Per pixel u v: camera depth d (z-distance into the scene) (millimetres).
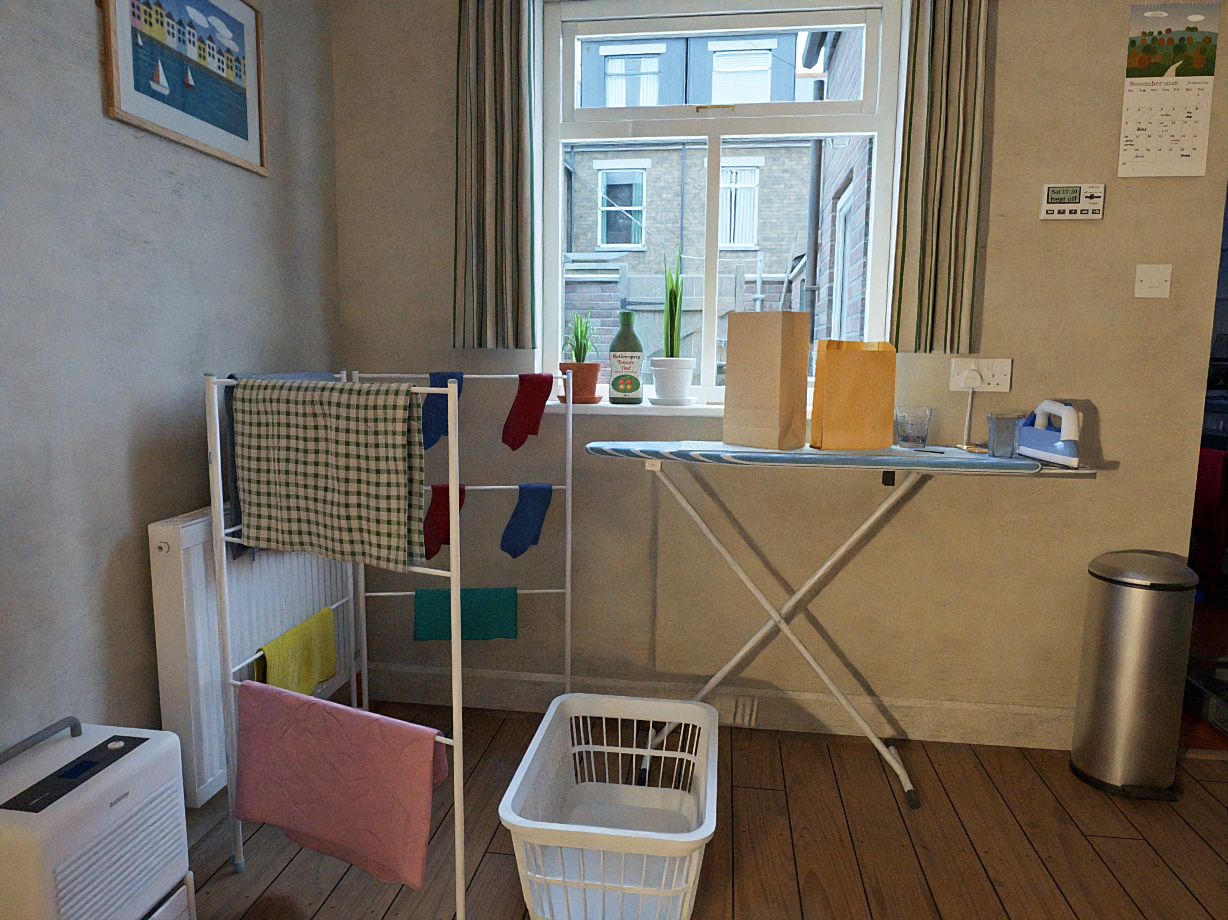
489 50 2140
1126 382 2145
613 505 2388
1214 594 3763
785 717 2382
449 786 2056
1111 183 2088
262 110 1966
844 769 2163
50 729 1245
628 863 1741
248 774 1600
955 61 2011
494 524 2448
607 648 2448
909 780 2066
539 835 1452
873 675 2344
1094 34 2049
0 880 1049
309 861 1741
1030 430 2035
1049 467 1900
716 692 2403
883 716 2340
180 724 1641
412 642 2537
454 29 2274
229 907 1590
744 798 2016
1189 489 2157
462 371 2400
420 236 2365
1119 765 2024
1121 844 1830
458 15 2163
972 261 2048
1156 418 2146
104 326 1508
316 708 1525
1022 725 2287
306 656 1979
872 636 2330
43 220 1363
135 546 1607
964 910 1607
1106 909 1610
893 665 2332
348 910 1589
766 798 2017
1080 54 2059
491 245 2213
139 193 1586
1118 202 2092
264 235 2023
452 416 1317
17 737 1341
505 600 2291
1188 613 1964
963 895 1653
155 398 1651
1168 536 2180
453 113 2305
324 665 2077
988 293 2166
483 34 2192
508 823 1449
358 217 2384
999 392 2194
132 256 1573
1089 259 2119
